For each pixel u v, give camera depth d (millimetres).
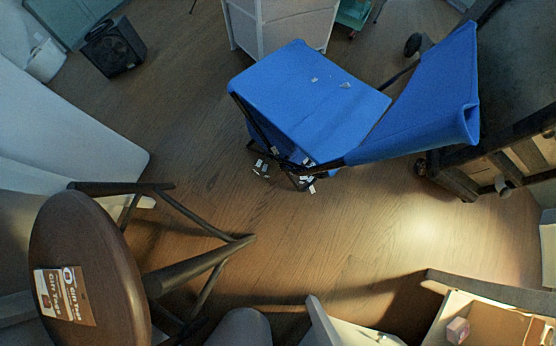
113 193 294
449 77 110
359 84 372
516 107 198
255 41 589
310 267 552
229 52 793
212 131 671
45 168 218
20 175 123
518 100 189
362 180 630
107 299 126
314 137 325
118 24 518
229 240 436
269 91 355
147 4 1064
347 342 323
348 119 336
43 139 194
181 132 671
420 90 157
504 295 184
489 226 571
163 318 482
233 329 358
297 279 541
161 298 504
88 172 360
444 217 591
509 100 220
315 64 385
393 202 609
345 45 830
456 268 527
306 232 582
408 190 622
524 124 174
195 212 592
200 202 602
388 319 489
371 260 555
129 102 719
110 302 126
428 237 571
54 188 201
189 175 626
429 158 545
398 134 107
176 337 299
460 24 422
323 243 573
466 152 379
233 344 290
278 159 435
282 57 375
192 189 613
